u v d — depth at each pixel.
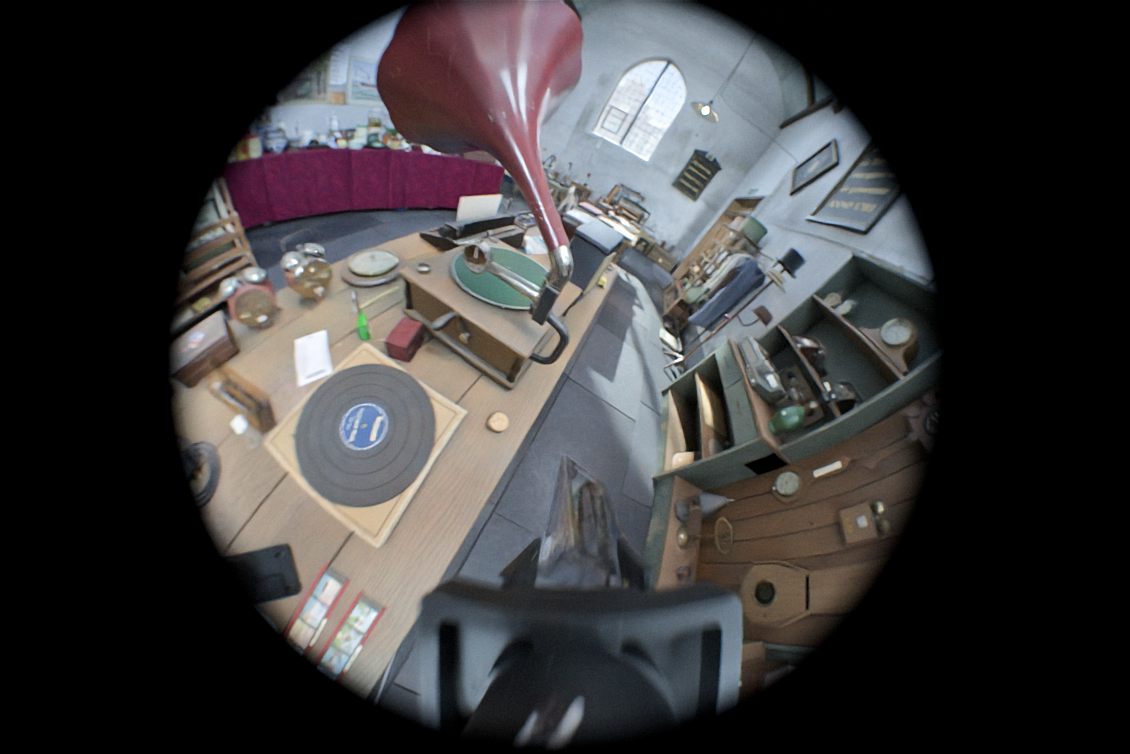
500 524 0.858
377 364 0.335
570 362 1.682
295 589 0.098
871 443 0.402
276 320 0.276
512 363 0.405
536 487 1.037
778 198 1.879
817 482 0.573
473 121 0.198
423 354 0.417
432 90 0.152
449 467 0.320
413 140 0.255
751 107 2.177
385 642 0.119
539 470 1.100
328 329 0.338
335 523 0.187
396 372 0.345
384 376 0.330
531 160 0.233
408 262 0.553
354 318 0.382
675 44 1.820
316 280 0.319
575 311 0.742
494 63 0.135
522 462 1.090
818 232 1.114
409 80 0.131
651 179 4.422
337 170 1.189
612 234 0.610
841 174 0.814
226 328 0.167
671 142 3.600
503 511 0.901
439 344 0.448
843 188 0.797
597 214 1.889
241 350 0.205
